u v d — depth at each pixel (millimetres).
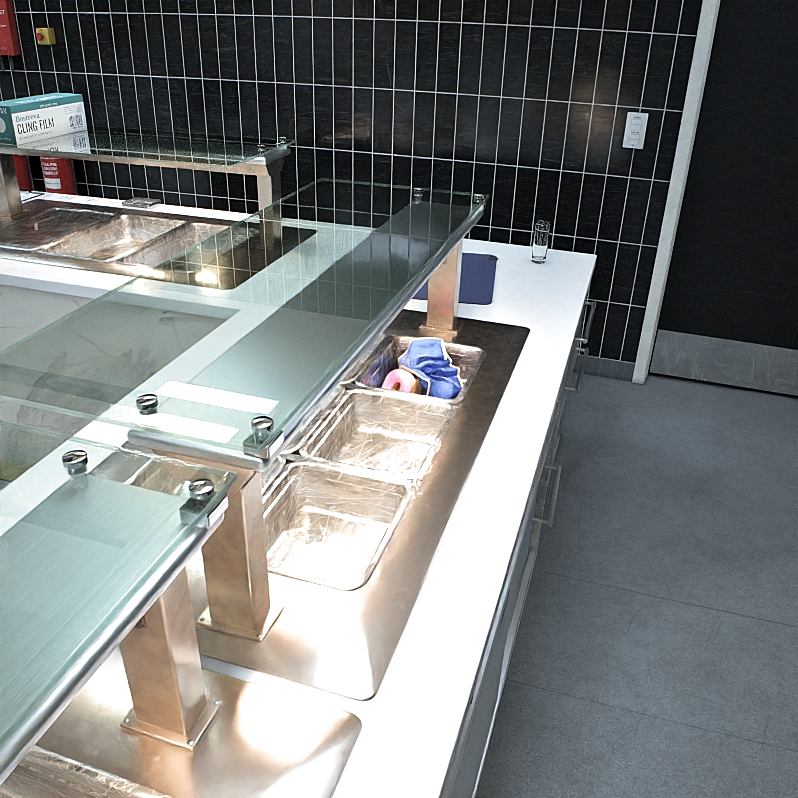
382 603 1168
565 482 3045
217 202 4112
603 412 3556
